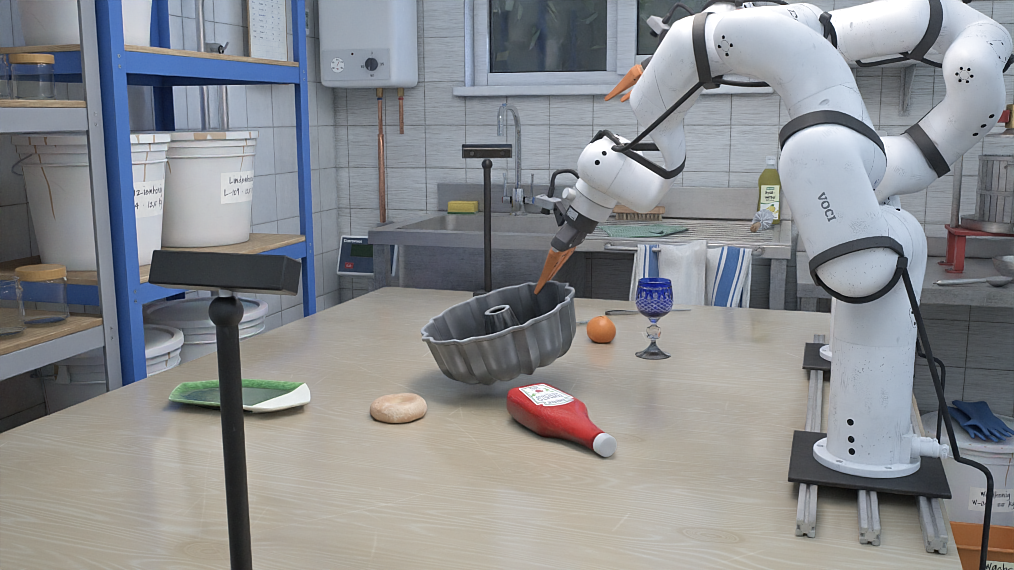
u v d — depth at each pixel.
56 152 1.728
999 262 2.418
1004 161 2.517
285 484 1.156
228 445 0.769
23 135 1.835
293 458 1.245
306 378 1.628
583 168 1.444
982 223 2.546
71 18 1.717
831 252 1.024
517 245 2.649
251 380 1.548
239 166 2.139
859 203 1.011
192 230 2.108
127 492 1.130
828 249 1.029
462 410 1.448
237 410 0.767
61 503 1.097
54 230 1.779
